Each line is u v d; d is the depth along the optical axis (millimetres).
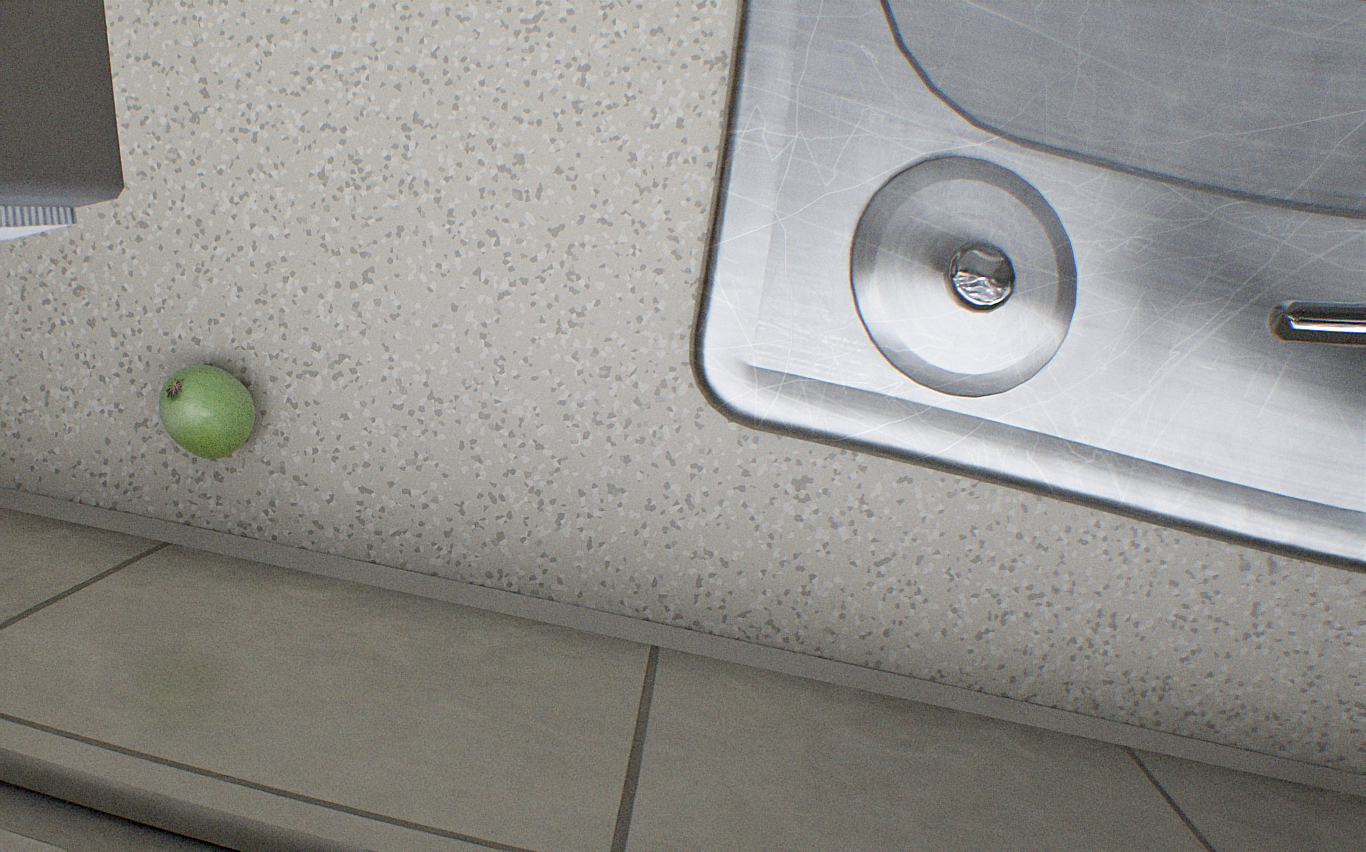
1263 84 404
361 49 340
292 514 380
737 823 242
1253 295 284
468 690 296
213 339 373
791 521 340
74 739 238
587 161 331
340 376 366
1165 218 287
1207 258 286
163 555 371
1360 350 279
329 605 346
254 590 350
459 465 363
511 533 363
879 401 323
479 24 329
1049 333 299
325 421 370
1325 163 404
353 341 362
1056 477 312
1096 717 327
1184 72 411
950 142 300
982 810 262
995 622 330
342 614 340
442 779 246
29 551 356
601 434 349
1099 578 318
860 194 311
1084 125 428
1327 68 397
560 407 351
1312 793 298
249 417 361
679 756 273
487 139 337
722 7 310
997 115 438
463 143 339
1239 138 411
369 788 237
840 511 336
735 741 287
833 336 323
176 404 351
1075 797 275
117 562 357
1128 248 292
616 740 278
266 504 382
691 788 257
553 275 342
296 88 348
